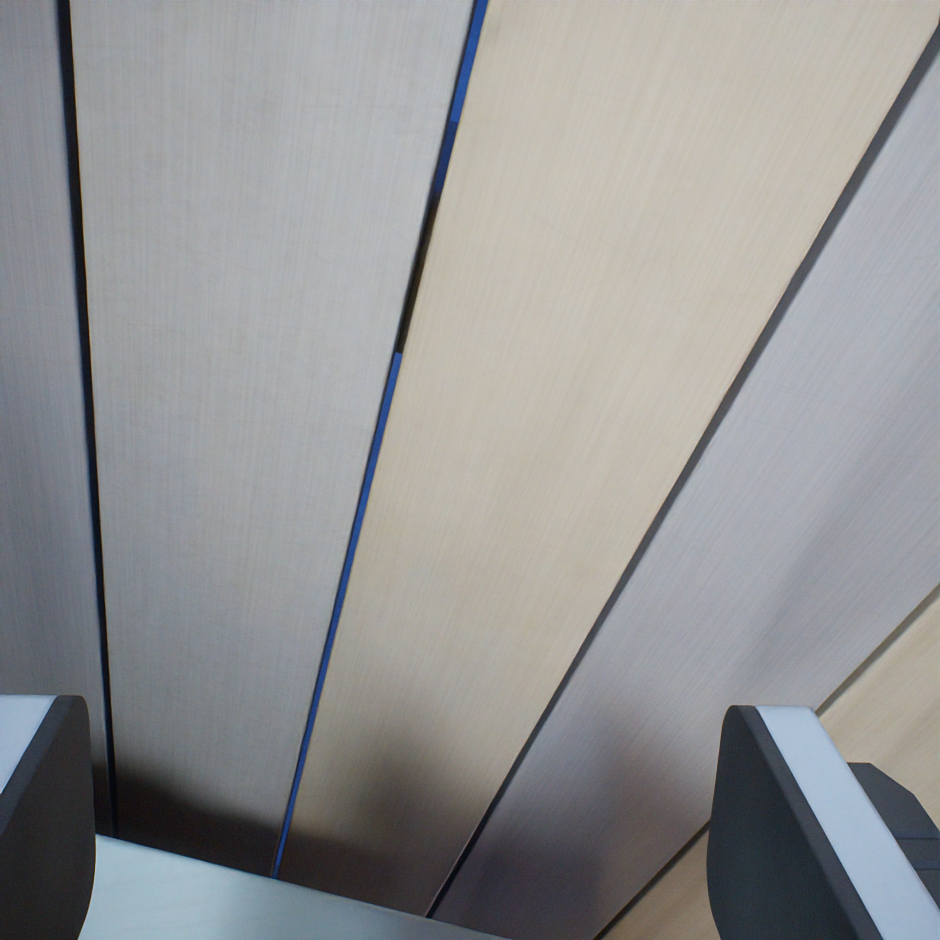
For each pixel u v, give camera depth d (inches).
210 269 14.36
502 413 15.44
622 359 14.34
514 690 20.84
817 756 3.97
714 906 4.50
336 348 15.02
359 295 14.26
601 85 11.60
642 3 10.89
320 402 15.87
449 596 18.93
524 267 13.51
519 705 21.21
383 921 17.01
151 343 15.56
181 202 13.63
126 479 17.99
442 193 12.97
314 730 23.40
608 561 17.49
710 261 12.99
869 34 10.74
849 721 19.69
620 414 15.07
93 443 17.86
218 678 22.38
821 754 3.99
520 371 14.80
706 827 23.92
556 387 14.90
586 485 16.25
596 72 11.50
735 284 13.17
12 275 15.00
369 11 11.40
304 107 12.36
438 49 11.59
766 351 13.88
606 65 11.43
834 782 3.83
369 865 28.36
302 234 13.68
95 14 11.95
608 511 16.60
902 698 18.89
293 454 16.82
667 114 11.72
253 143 12.83
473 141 12.35
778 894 3.77
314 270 14.08
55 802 3.89
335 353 15.10
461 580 18.53
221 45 11.97
